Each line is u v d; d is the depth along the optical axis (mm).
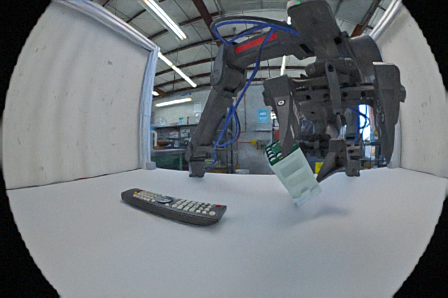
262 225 180
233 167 3318
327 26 78
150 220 181
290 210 217
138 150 632
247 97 3220
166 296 56
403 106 231
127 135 553
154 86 7326
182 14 2851
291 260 100
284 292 61
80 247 64
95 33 266
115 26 329
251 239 149
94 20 224
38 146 130
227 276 89
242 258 115
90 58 300
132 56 517
